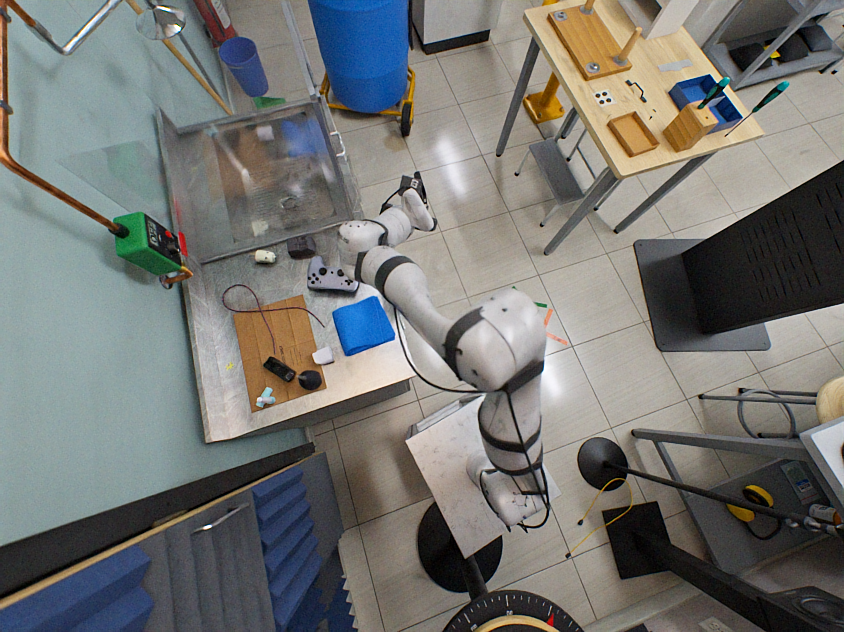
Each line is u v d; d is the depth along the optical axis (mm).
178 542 463
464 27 2235
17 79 616
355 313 924
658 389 1703
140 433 631
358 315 925
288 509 826
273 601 638
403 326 1082
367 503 1529
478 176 2054
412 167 2063
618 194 2035
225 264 988
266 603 609
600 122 1221
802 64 2206
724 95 1217
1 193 520
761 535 1383
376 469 1570
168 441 693
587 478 1564
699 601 1355
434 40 2249
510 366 325
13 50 628
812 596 865
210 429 783
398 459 1584
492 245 1919
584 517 1522
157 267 717
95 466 528
